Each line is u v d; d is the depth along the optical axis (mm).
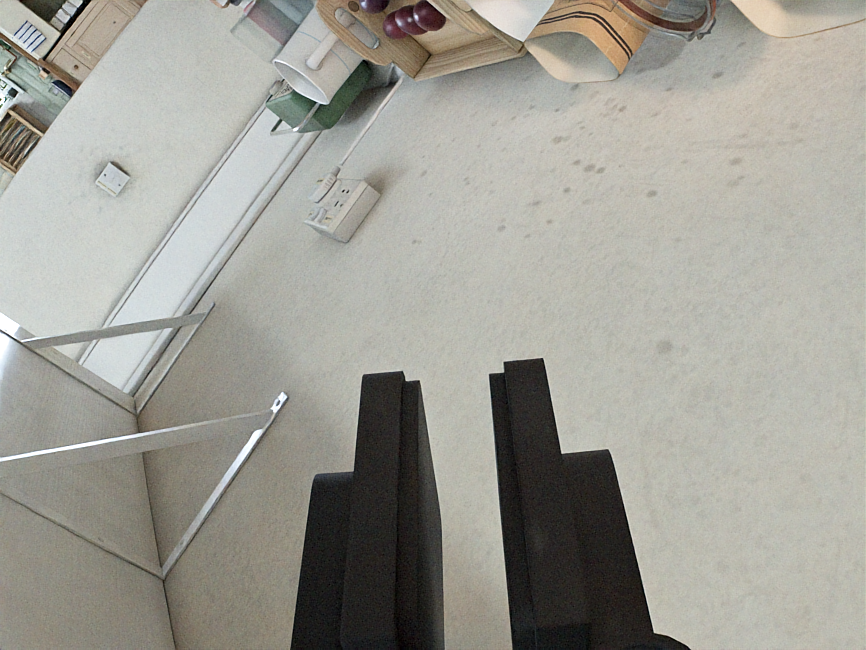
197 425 895
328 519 91
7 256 2526
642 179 615
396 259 920
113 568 838
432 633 85
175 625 801
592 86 786
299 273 1195
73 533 849
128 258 2690
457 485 569
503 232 749
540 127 825
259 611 681
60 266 2602
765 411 395
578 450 491
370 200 1101
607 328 541
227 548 813
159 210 2705
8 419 1021
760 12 441
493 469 547
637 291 539
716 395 428
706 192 541
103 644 677
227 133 2753
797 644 307
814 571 321
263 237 1536
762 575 341
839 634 295
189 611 795
